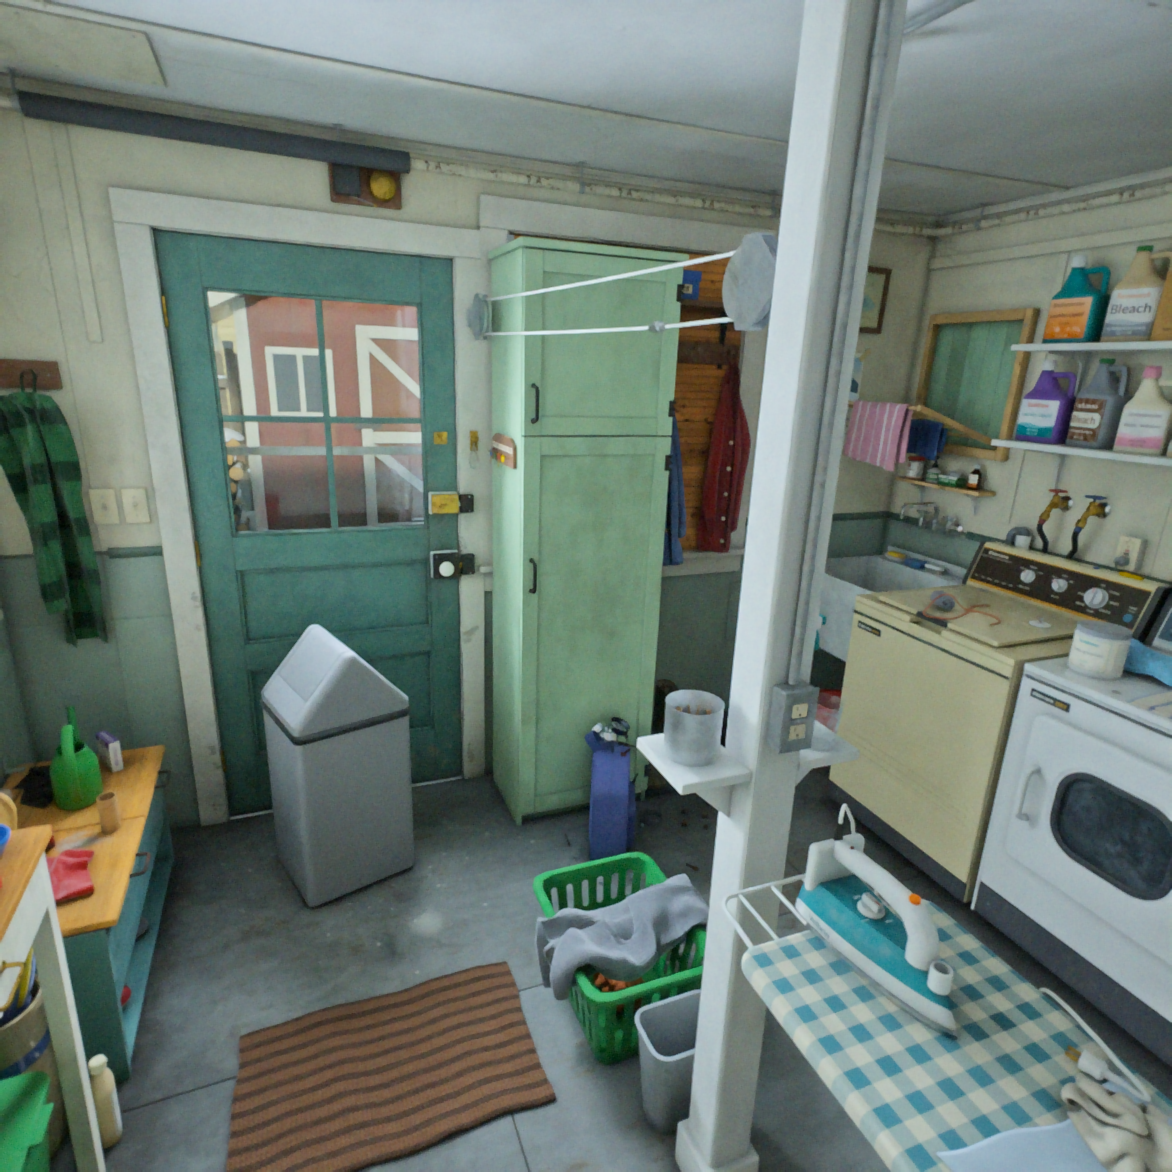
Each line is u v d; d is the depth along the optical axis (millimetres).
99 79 2015
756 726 1275
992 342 3068
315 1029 1981
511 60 1740
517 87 1906
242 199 2305
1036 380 2909
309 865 2351
